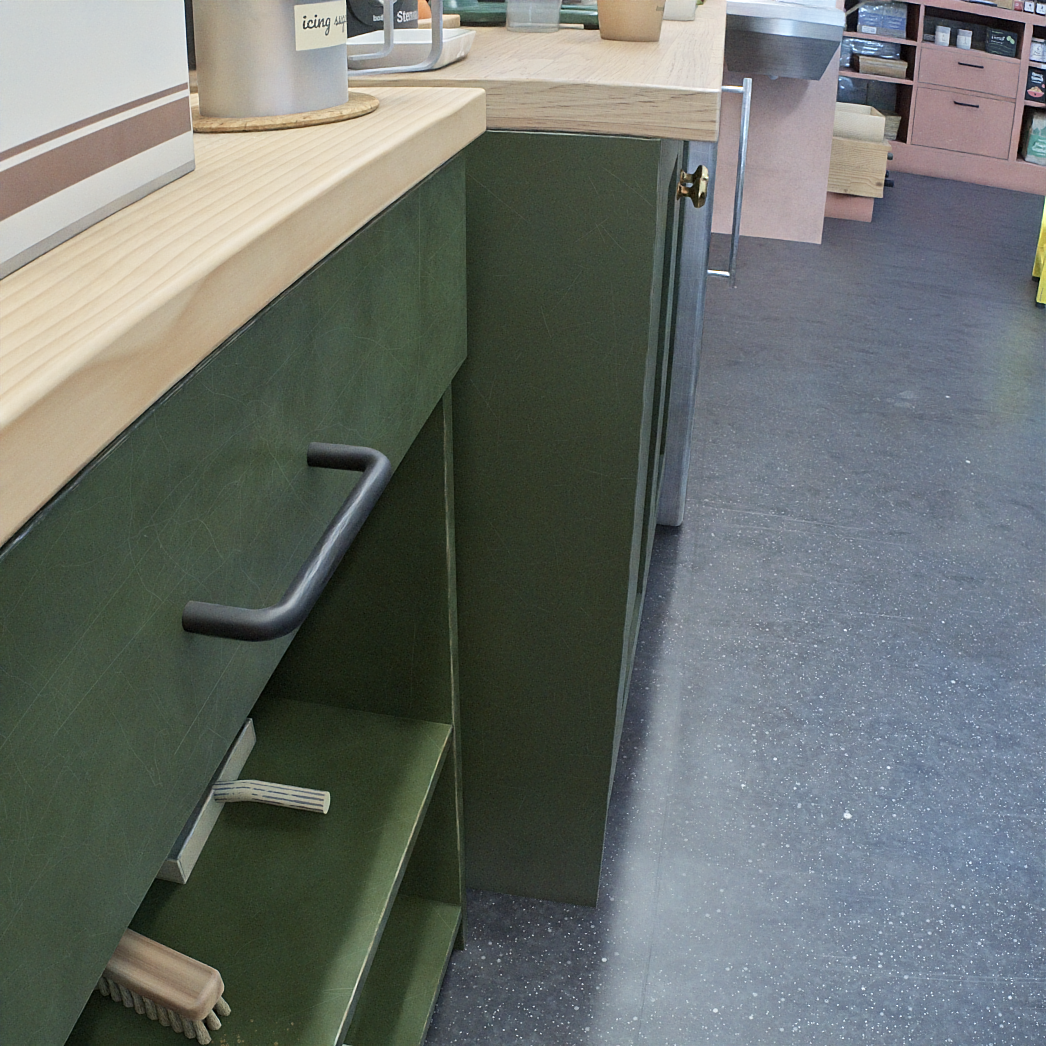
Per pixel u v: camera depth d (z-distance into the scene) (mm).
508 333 798
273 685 934
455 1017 1036
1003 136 4534
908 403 2358
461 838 1013
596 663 960
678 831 1264
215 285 317
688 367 1628
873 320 2842
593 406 818
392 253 514
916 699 1469
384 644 877
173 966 627
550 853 1123
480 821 1116
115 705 297
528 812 1092
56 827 267
